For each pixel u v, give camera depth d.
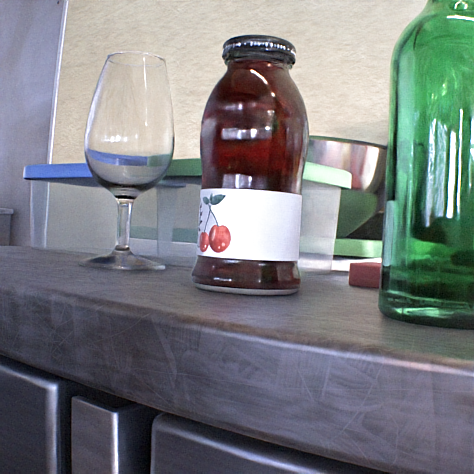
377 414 0.178
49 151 1.323
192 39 1.091
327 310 0.264
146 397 0.234
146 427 0.284
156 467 0.265
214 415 0.215
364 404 0.181
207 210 0.316
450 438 0.164
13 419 0.333
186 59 1.097
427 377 0.170
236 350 0.210
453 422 0.164
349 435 0.183
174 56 1.115
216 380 0.214
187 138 1.088
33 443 0.321
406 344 0.186
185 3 1.105
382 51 0.872
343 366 0.186
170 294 0.291
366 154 0.639
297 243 0.323
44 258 0.485
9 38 1.463
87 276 0.354
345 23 0.909
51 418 0.313
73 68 1.293
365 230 0.853
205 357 0.218
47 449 0.314
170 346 0.228
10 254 0.504
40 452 0.317
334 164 0.628
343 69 0.910
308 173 0.447
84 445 0.279
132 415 0.276
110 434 0.268
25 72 1.407
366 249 0.541
